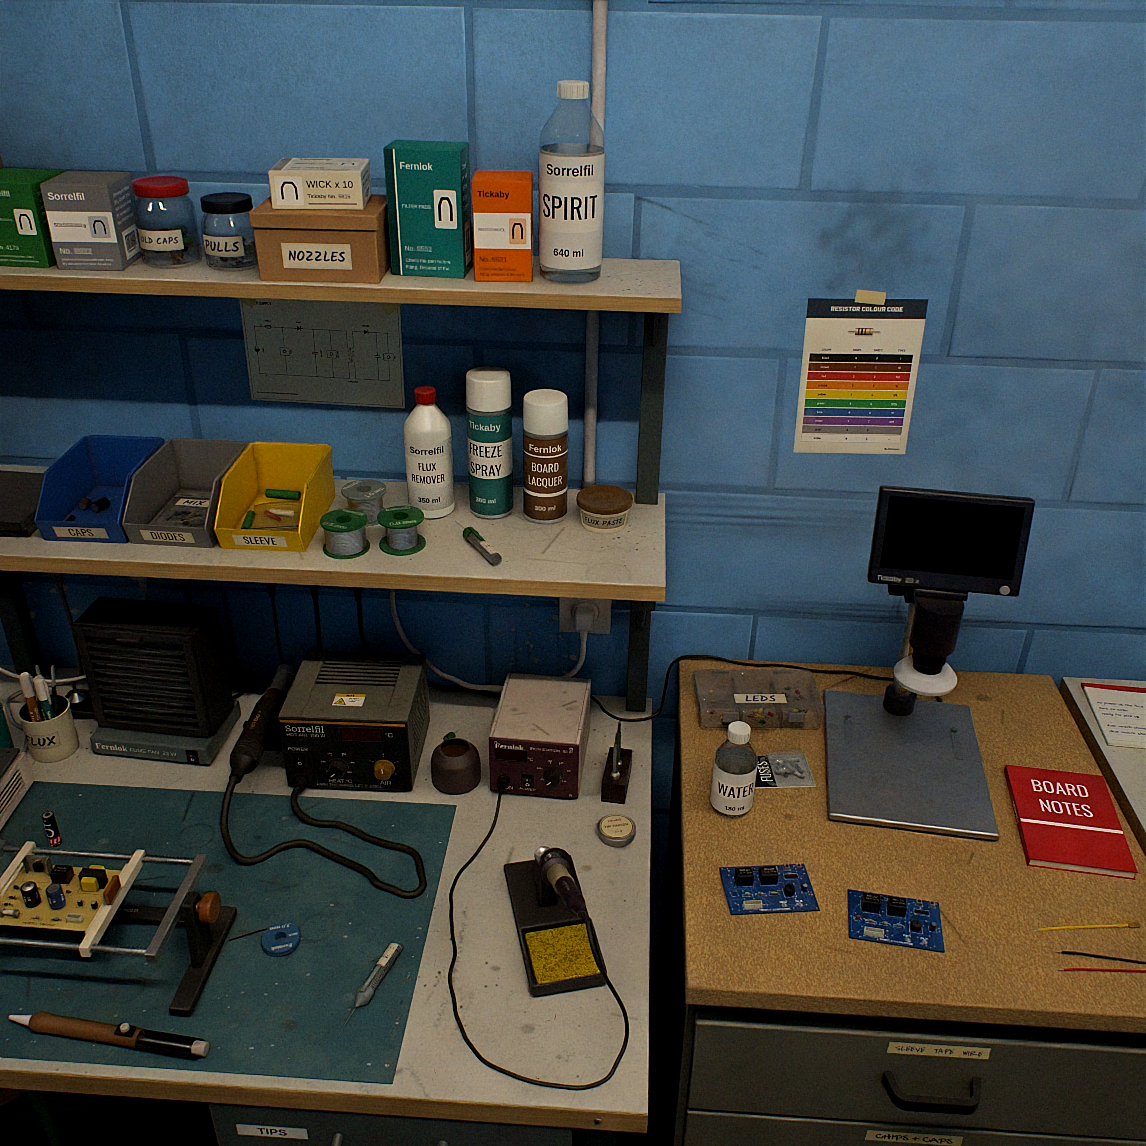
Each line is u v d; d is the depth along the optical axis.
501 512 1.438
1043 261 1.340
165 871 1.365
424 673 1.561
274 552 1.355
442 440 1.385
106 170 1.359
